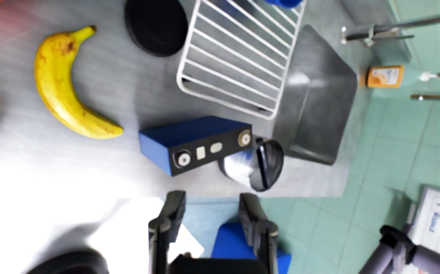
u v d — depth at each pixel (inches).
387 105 55.25
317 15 23.03
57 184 11.48
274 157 18.75
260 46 18.73
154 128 13.96
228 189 19.64
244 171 15.76
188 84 15.14
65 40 9.88
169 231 4.40
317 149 35.53
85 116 10.71
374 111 57.04
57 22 10.28
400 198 50.03
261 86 19.75
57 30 10.33
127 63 12.46
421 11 25.12
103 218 20.77
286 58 19.36
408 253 12.61
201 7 14.64
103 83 11.90
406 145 51.05
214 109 16.95
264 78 19.80
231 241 66.45
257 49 18.58
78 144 11.72
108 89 12.11
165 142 11.11
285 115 36.00
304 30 24.06
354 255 54.26
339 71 32.45
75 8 10.59
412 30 28.49
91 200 19.80
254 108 19.73
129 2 11.67
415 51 32.84
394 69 31.76
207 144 11.71
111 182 13.17
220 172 18.63
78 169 11.94
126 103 12.84
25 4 9.58
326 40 25.08
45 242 18.27
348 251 55.30
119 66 12.24
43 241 18.17
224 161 17.55
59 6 10.23
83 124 10.67
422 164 48.54
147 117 13.79
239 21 16.83
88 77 11.42
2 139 9.91
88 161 12.17
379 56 34.85
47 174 11.14
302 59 31.45
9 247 16.95
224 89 17.19
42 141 10.76
